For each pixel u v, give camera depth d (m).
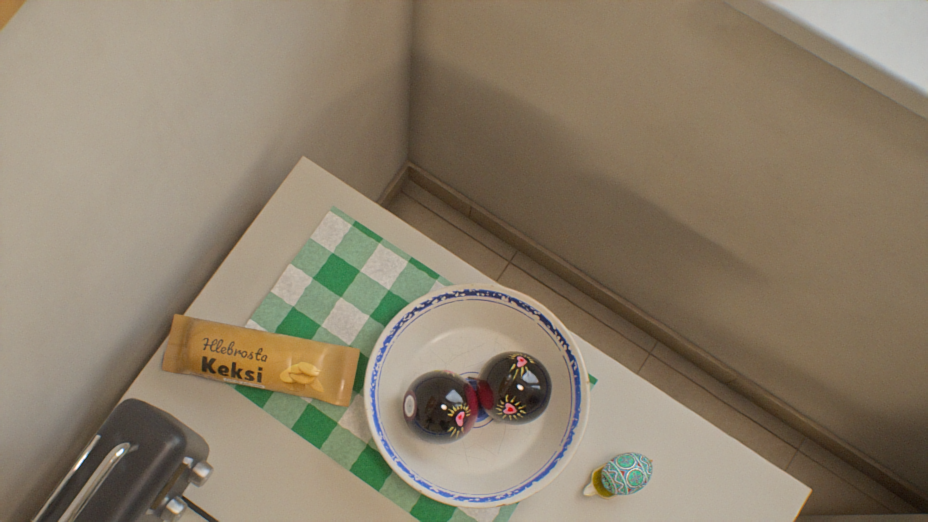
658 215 1.374
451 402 0.955
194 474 0.967
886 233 1.062
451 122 1.545
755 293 1.399
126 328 1.058
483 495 0.965
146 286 1.037
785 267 1.274
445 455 1.018
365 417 1.040
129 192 0.866
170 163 0.907
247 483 1.032
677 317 1.674
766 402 1.739
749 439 1.770
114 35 0.694
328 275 1.076
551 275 1.848
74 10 0.635
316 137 1.254
